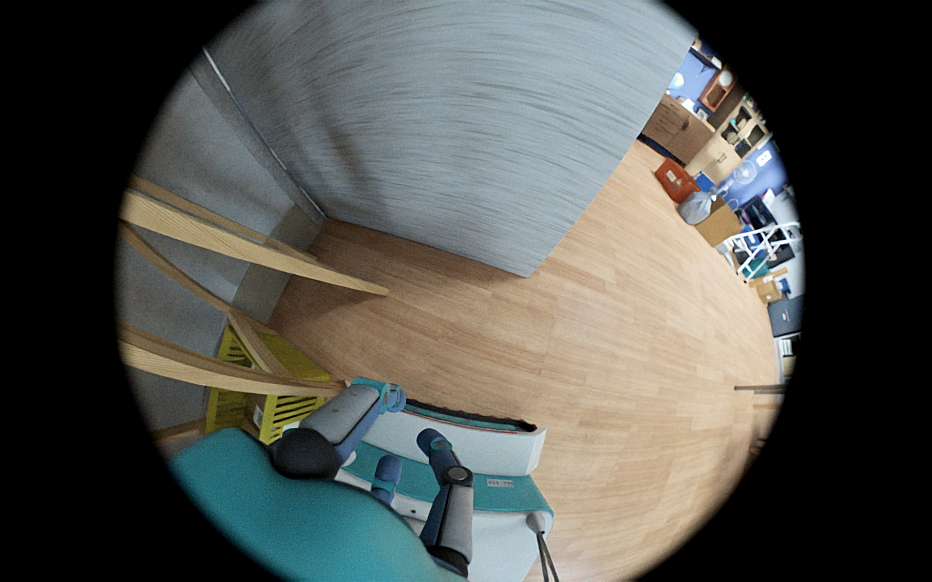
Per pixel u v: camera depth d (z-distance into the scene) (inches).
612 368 15.99
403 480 6.97
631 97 3.03
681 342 15.88
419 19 2.74
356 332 18.40
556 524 8.22
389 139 9.55
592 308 19.09
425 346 17.93
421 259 21.94
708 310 17.28
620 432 12.54
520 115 6.13
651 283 20.21
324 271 10.06
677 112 26.36
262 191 13.19
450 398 15.83
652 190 31.56
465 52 4.02
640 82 2.33
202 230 2.55
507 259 18.48
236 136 7.05
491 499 6.25
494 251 18.07
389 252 22.44
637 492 7.77
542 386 15.97
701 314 17.19
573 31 2.00
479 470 9.09
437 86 5.80
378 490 2.21
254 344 9.52
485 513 5.16
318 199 20.32
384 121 8.26
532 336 18.13
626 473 9.76
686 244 24.09
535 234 13.45
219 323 10.84
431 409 14.92
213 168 6.34
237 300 13.11
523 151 7.86
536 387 15.97
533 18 2.07
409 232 20.85
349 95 6.57
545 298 19.77
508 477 8.56
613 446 11.93
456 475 2.00
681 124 29.04
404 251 22.45
